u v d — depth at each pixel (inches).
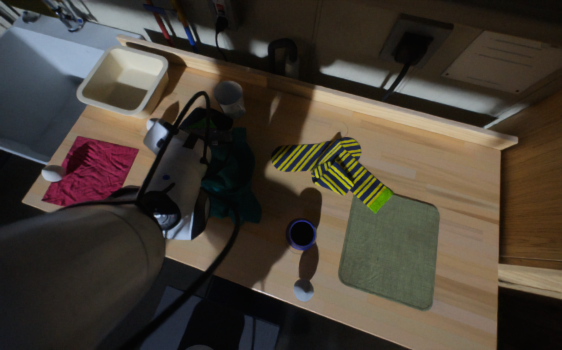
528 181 22.35
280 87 28.23
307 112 27.83
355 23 22.51
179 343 23.16
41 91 41.19
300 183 24.99
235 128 26.63
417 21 19.77
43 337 4.34
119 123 27.73
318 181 24.41
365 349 49.93
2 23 45.44
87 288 5.32
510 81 22.67
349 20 22.43
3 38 34.92
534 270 20.54
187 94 28.93
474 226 23.26
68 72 43.88
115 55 28.48
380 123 27.20
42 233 5.41
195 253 22.83
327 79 30.91
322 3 21.74
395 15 20.65
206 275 6.61
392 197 24.18
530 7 9.49
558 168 20.08
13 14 41.05
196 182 15.22
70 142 27.01
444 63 23.41
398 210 23.74
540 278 23.74
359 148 26.10
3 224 59.79
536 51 19.47
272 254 22.70
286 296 21.49
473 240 22.84
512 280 30.96
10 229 5.31
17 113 38.88
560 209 18.99
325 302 21.28
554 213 19.33
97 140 27.00
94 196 24.83
